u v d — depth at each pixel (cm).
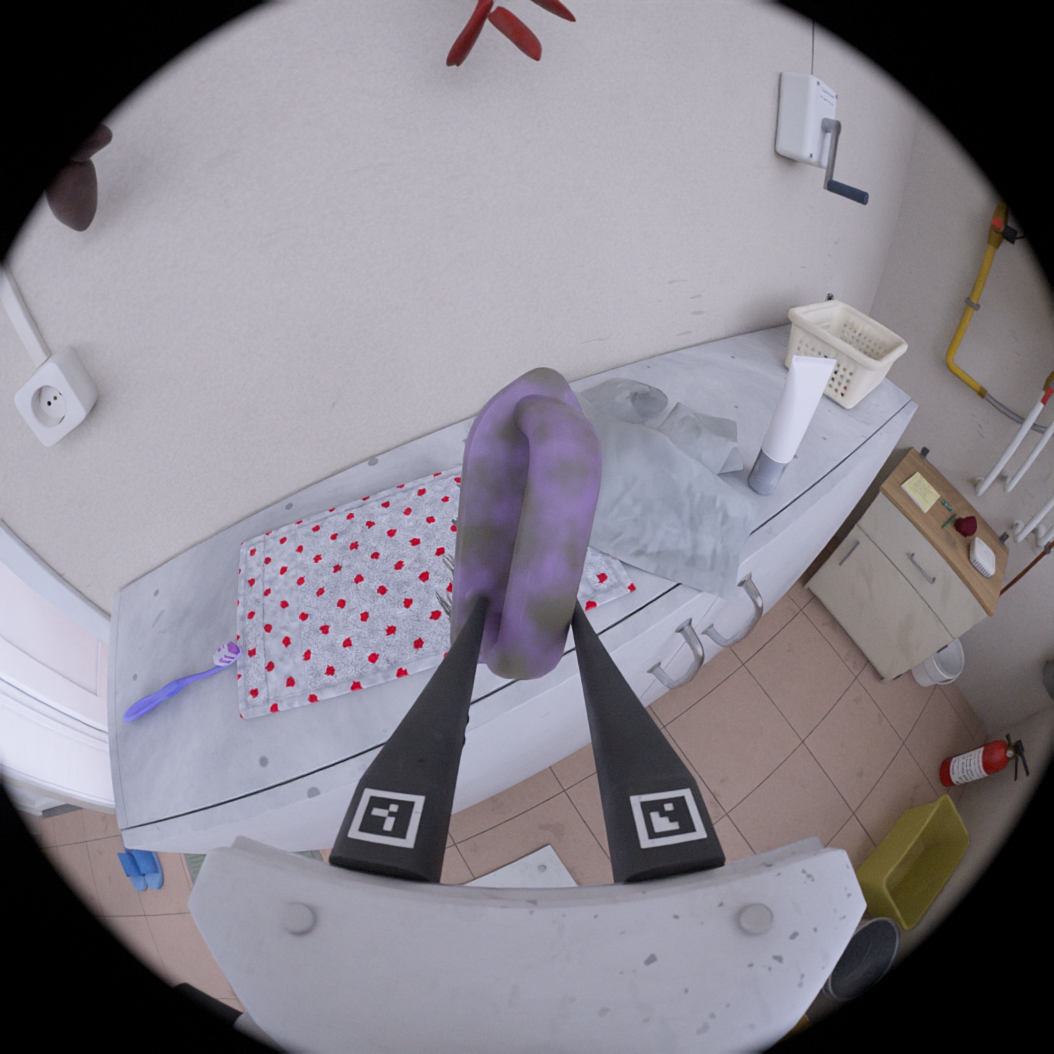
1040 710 47.1
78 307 16.5
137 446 28.2
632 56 21.9
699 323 56.8
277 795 22.9
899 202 54.2
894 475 82.7
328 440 41.5
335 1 10.1
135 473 29.6
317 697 27.6
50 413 18.4
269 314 28.9
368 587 33.8
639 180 34.8
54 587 27.3
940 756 73.8
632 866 5.3
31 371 15.9
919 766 74.8
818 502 38.0
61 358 16.6
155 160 13.2
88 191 9.4
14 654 48.5
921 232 54.5
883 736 85.7
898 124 33.3
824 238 54.1
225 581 35.1
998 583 57.0
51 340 16.1
